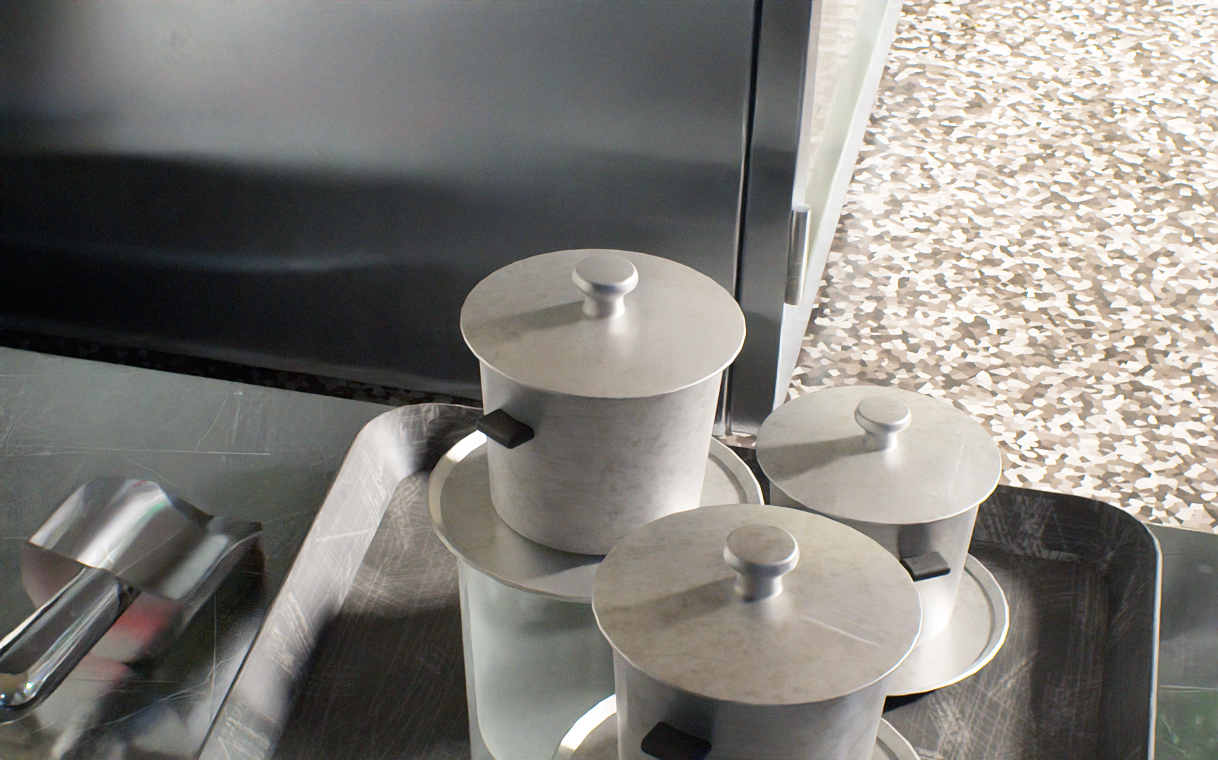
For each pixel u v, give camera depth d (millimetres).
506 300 735
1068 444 1086
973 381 1123
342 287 1053
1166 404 1114
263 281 1059
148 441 956
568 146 999
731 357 718
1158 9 1434
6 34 1025
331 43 997
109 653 854
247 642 865
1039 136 1307
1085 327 1162
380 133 1013
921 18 1413
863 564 642
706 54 968
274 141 1025
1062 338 1154
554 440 716
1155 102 1343
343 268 1048
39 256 1075
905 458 840
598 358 711
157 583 887
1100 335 1157
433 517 751
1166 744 841
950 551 840
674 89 978
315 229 1041
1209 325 1167
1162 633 887
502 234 1025
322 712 833
